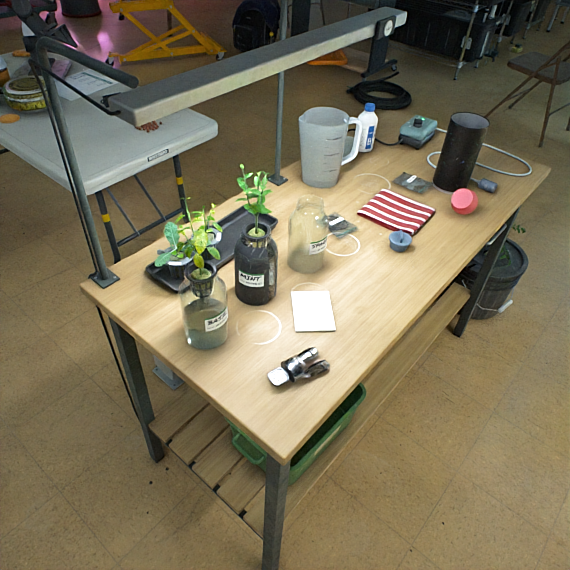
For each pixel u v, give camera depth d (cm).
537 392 185.6
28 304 208.8
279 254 115.7
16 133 167.0
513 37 500.0
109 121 176.4
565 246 253.7
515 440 170.4
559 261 244.4
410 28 431.1
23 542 140.4
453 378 188.9
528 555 143.1
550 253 248.8
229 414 84.3
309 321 99.6
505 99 338.7
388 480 158.1
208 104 365.5
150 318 99.2
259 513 125.8
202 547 141.2
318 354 94.0
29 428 166.6
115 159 156.8
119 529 144.0
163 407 174.6
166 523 145.7
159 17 523.8
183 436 140.7
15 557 137.5
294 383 88.9
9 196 267.3
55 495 150.5
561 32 541.3
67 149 84.8
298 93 387.4
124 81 61.9
